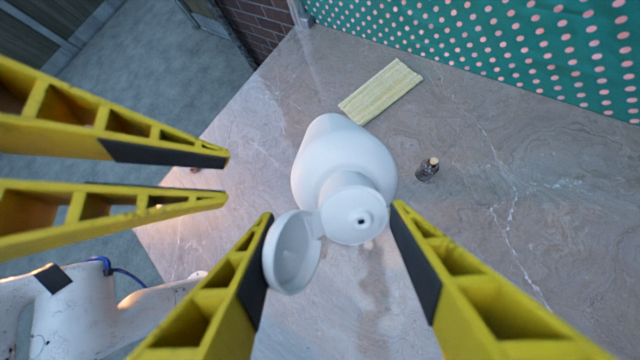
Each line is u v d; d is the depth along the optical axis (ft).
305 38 2.570
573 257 1.286
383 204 0.300
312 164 0.369
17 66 0.194
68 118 0.238
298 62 2.474
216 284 0.209
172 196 0.240
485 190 1.531
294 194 0.418
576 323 1.196
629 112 1.367
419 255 0.203
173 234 2.195
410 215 0.253
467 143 1.667
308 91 2.292
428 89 1.905
